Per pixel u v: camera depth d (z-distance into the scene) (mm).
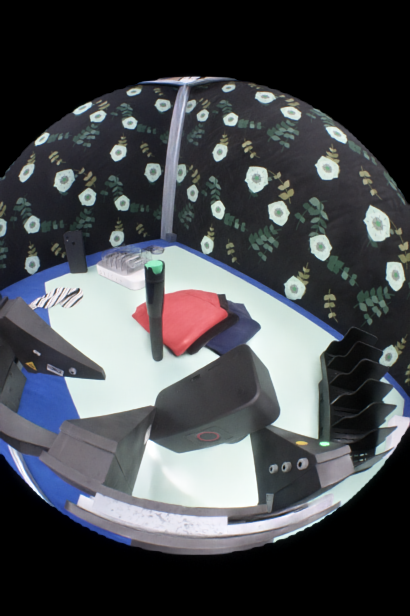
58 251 563
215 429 102
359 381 230
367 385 181
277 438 91
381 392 175
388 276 276
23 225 395
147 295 236
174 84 277
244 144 412
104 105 253
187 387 139
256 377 100
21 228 395
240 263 638
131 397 261
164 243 816
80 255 501
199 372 143
